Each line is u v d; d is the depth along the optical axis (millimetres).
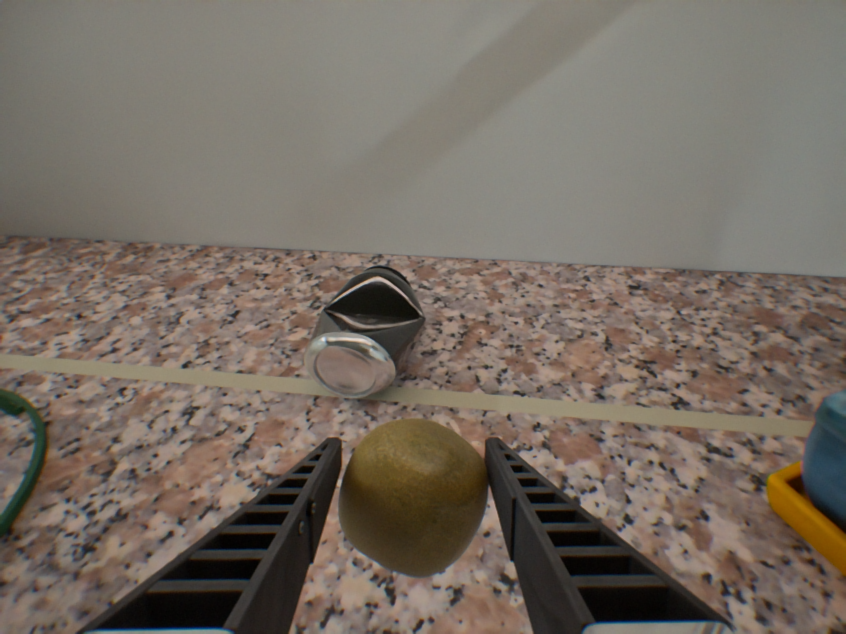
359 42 411
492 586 235
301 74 432
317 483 119
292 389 353
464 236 511
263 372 370
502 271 503
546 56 400
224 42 424
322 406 339
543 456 301
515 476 123
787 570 241
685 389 351
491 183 472
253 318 432
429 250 527
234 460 300
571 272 500
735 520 264
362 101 440
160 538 257
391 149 464
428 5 389
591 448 306
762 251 481
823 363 375
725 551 249
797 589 233
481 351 390
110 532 260
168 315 437
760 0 361
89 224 561
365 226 518
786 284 477
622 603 78
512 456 139
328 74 430
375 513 131
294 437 315
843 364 374
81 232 570
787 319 426
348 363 331
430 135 451
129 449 308
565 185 465
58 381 362
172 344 400
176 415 332
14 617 225
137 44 434
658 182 452
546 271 502
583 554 87
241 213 527
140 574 241
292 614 97
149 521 265
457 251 523
